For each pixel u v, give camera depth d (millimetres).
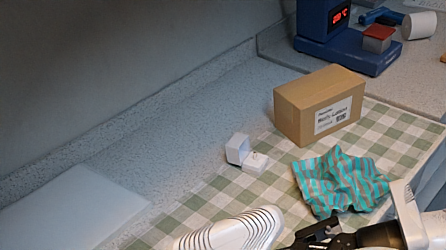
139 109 930
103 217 755
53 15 728
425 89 1054
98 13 780
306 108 827
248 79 1092
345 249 446
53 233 731
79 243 716
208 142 919
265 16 1156
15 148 769
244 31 1114
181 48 965
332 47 1109
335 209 746
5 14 685
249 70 1122
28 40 715
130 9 824
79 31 766
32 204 777
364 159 784
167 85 982
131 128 936
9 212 763
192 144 914
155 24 881
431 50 1186
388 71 1114
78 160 864
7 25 691
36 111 767
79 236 726
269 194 810
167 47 932
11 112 738
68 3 738
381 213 776
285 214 774
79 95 816
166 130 947
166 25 904
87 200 784
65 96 796
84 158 874
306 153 892
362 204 785
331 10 1059
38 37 723
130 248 722
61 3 730
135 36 856
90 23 775
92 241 719
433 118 988
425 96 1034
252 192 814
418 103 1014
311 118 857
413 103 1014
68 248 709
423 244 352
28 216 757
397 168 858
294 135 893
